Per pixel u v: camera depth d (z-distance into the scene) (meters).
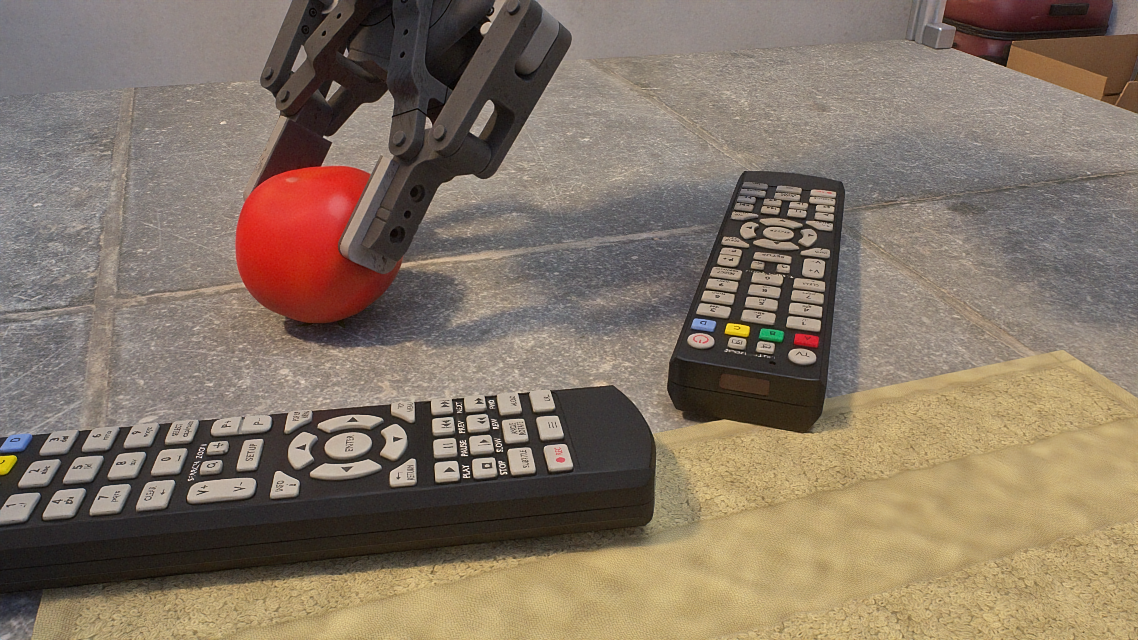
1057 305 0.400
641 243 0.441
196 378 0.331
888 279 0.416
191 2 0.618
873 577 0.251
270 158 0.367
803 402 0.301
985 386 0.335
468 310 0.380
